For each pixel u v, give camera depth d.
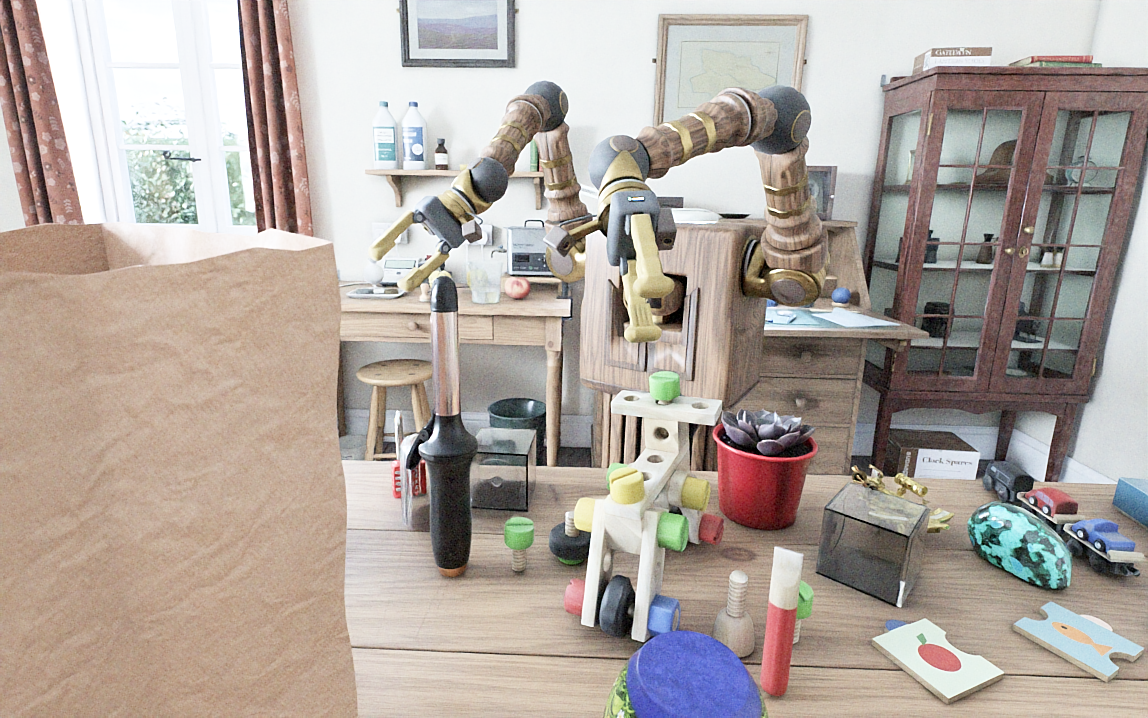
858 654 0.501
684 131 0.709
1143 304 2.051
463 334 2.080
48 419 0.189
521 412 2.561
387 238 0.897
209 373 0.223
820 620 0.541
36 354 0.186
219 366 0.225
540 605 0.555
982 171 2.372
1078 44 2.285
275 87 2.357
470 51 2.363
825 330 1.738
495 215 2.518
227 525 0.237
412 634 0.515
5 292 0.176
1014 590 0.588
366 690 0.457
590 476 0.815
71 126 2.567
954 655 0.493
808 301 1.047
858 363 2.121
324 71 2.408
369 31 2.367
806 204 0.929
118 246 0.380
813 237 0.969
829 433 2.182
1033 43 2.290
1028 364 2.487
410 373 2.240
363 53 2.387
